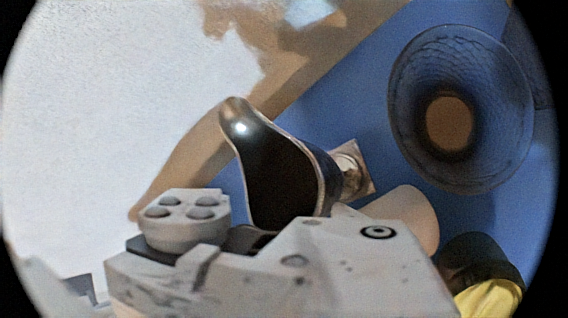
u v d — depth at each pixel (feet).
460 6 0.505
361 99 0.711
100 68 0.519
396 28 0.633
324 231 0.173
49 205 0.796
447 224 0.578
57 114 0.522
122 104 0.680
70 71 0.455
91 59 0.476
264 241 0.207
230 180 0.992
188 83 0.785
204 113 0.985
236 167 0.972
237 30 0.695
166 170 1.208
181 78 0.747
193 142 1.130
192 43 0.647
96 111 0.627
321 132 0.784
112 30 0.453
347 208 0.344
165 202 0.190
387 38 0.652
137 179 1.113
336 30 0.931
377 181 0.694
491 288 0.257
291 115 0.839
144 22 0.494
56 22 0.323
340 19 0.875
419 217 0.474
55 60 0.396
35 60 0.347
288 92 1.197
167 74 0.696
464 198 0.551
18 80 0.340
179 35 0.596
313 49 0.980
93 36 0.428
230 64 0.818
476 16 0.481
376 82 0.683
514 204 0.455
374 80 0.686
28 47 0.306
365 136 0.710
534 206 0.410
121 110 0.697
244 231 0.209
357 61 0.710
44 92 0.434
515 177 0.456
